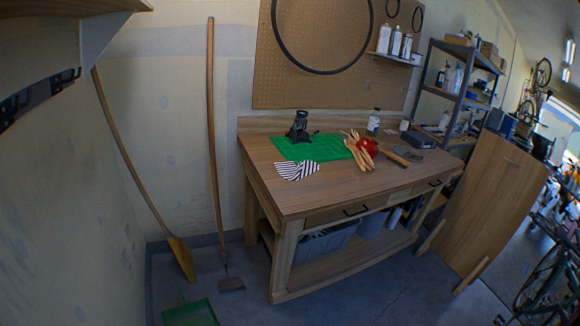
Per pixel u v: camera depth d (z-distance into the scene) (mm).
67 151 475
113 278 638
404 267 1467
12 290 113
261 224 1512
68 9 291
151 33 758
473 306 1065
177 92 939
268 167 899
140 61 796
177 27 795
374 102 1432
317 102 1252
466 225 1293
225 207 1386
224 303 1130
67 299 303
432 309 1117
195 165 1159
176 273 1244
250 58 1003
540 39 1538
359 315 1128
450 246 1415
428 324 1019
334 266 1251
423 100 1694
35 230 266
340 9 1013
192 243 1423
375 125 1294
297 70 1105
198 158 1147
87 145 623
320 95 1236
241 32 921
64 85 428
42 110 334
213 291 1189
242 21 896
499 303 1011
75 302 333
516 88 3052
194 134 1075
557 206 2280
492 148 1091
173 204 1215
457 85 1323
